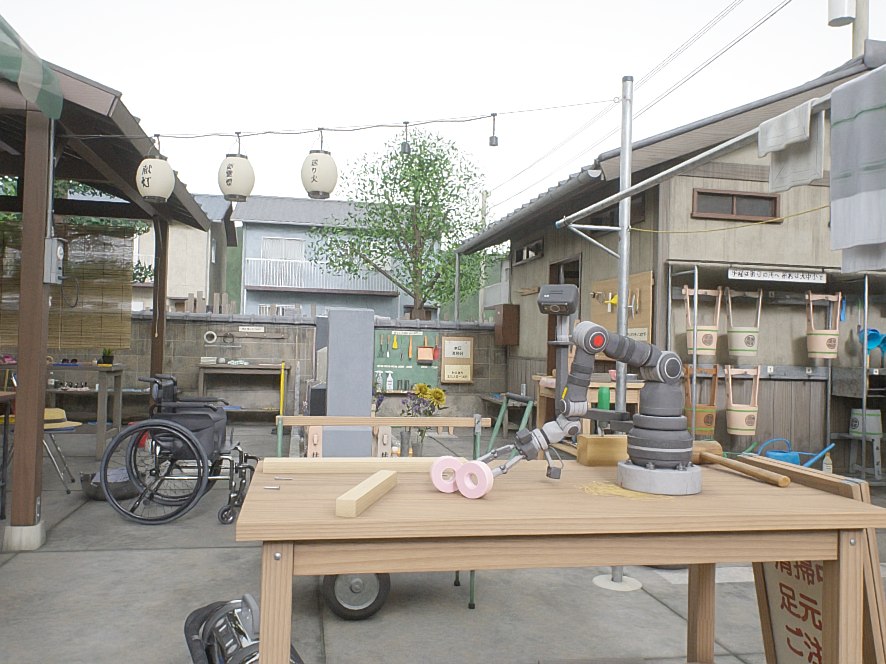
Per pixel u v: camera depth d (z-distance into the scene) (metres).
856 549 1.400
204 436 4.212
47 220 3.662
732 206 5.933
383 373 9.526
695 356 5.332
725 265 5.870
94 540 3.785
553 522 1.253
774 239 5.954
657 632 2.746
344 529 1.188
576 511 1.301
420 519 1.212
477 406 9.768
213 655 1.998
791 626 1.764
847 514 1.358
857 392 5.687
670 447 1.488
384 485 1.404
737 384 5.870
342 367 3.867
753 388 5.701
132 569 3.326
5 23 2.855
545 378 6.449
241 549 3.690
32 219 3.634
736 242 5.891
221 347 9.187
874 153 1.517
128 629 2.641
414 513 1.251
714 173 5.853
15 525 3.597
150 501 4.725
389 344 9.547
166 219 6.848
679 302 5.791
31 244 3.631
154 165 3.561
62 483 5.231
